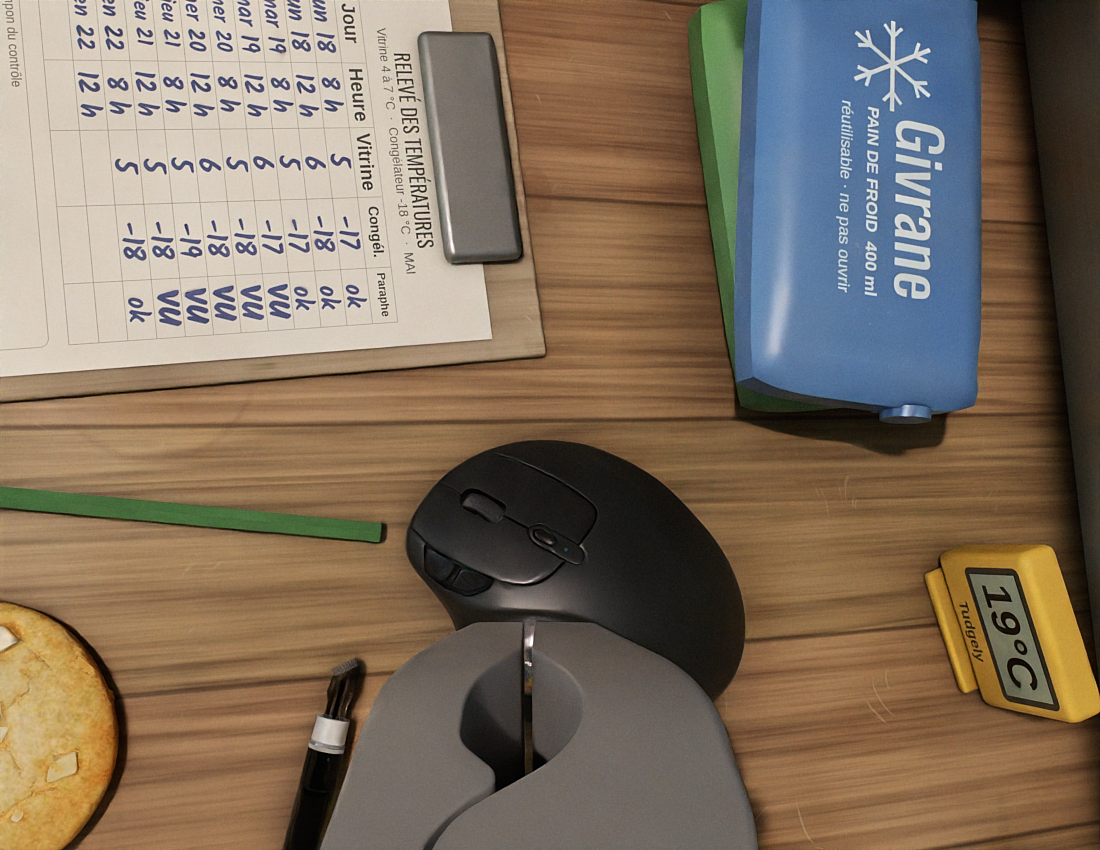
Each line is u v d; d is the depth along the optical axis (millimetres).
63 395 312
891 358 333
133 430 320
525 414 359
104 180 323
